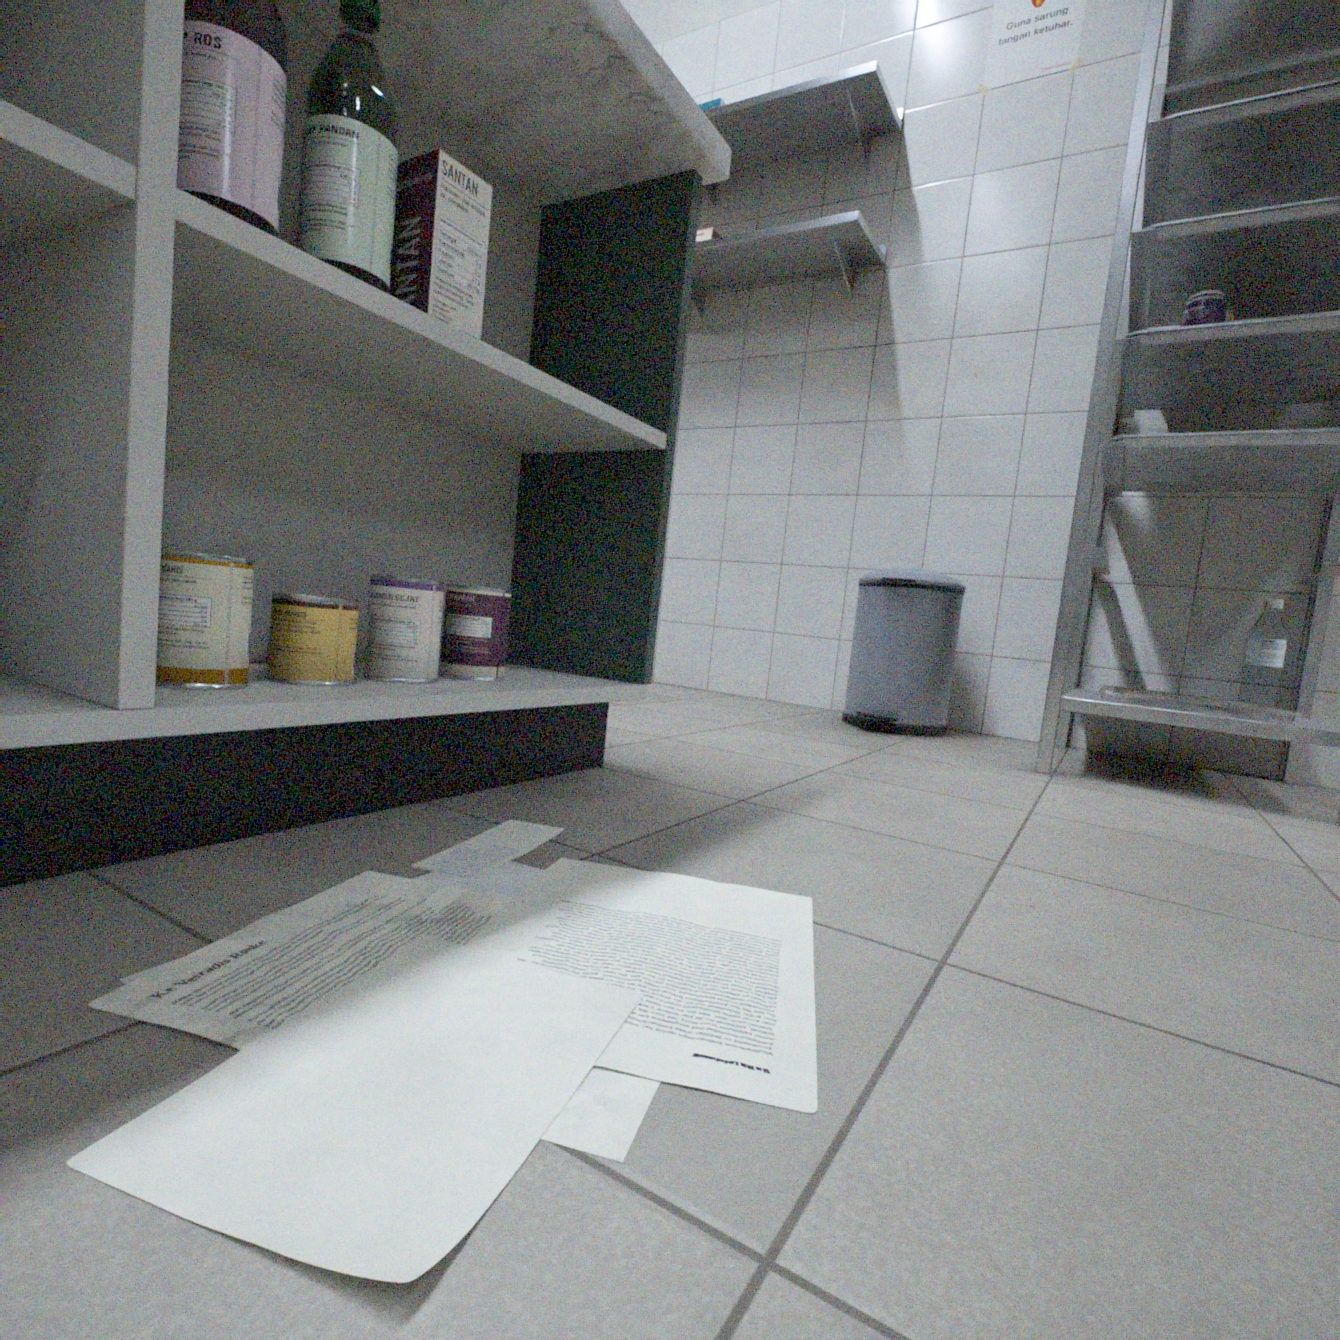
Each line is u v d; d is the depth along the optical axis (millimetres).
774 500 2181
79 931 436
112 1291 224
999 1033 429
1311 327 1207
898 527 2001
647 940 493
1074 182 1775
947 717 1947
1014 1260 270
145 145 461
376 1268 234
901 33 1971
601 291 1052
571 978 434
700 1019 407
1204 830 1029
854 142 2040
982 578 1897
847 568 2075
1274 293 1456
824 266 2042
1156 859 849
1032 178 1820
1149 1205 305
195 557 590
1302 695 1556
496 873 595
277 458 818
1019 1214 292
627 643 1042
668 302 997
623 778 981
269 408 803
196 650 598
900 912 603
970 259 1896
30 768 485
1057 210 1794
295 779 647
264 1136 291
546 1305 234
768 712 1895
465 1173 283
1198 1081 400
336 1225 254
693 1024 401
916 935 559
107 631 494
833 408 2085
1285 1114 378
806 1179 299
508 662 1158
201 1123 295
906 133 1969
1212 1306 259
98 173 445
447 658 872
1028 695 1848
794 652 2160
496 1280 241
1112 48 1730
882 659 1735
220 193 568
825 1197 291
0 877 479
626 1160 299
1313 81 1551
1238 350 1309
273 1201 261
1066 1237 283
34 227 516
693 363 2309
